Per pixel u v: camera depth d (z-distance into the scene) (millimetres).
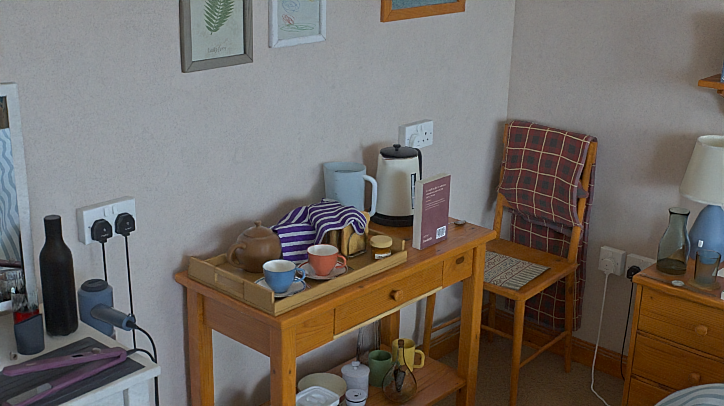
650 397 2950
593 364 3465
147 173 2393
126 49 2259
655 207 3248
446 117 3292
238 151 2605
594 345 3538
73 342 2036
